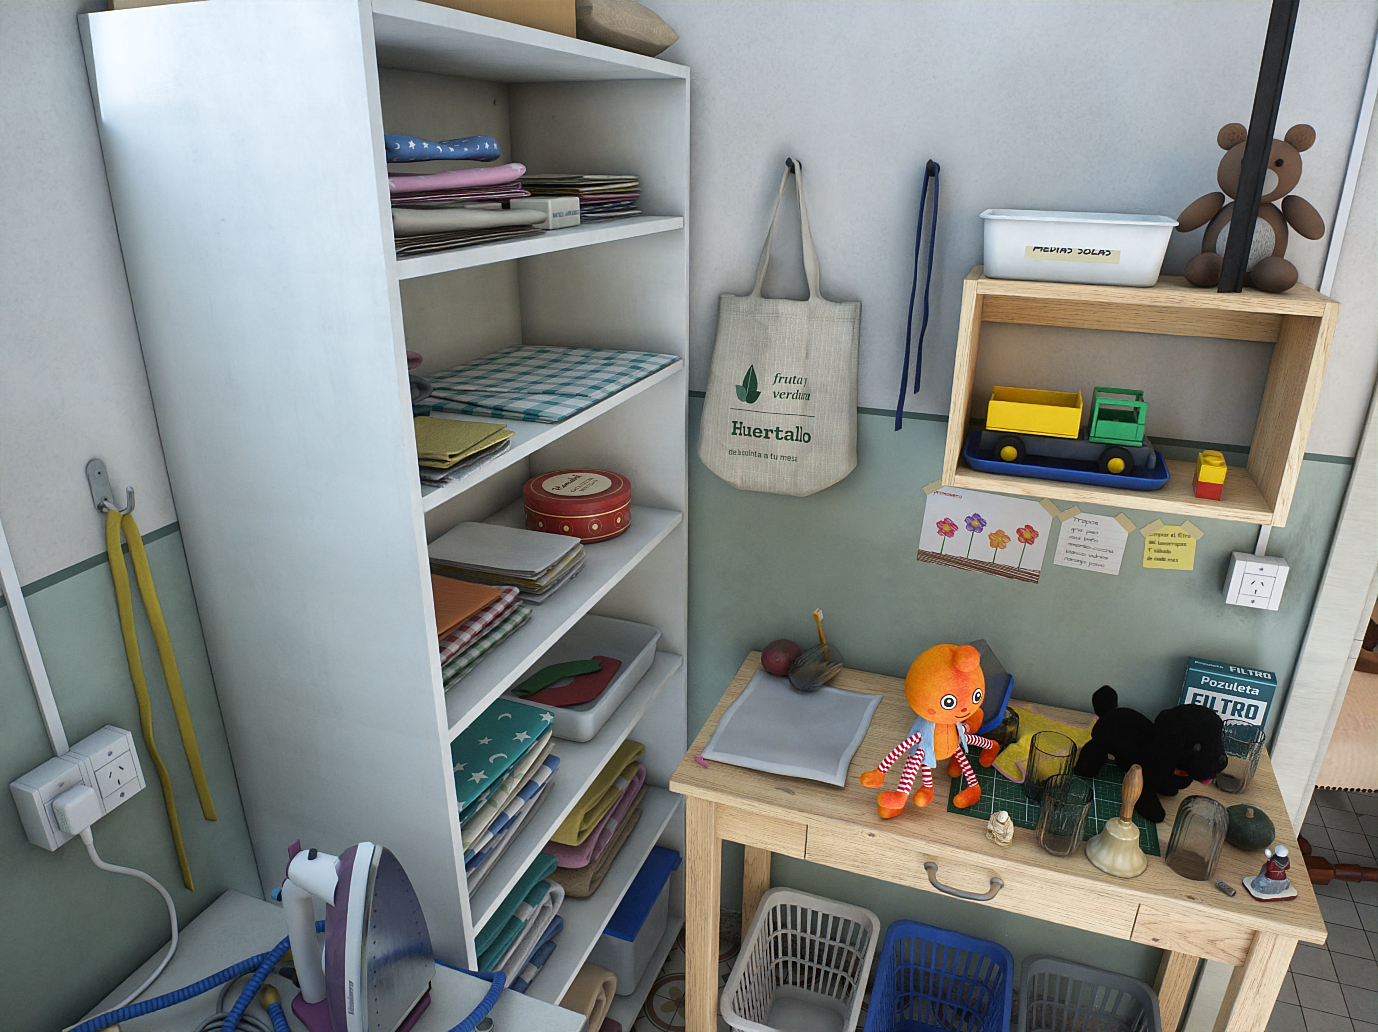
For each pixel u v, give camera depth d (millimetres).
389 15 796
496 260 1018
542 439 1175
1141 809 1344
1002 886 1323
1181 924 1249
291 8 781
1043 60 1298
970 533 1585
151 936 1107
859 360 1548
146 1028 1004
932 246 1416
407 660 1011
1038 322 1412
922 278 1465
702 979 1601
